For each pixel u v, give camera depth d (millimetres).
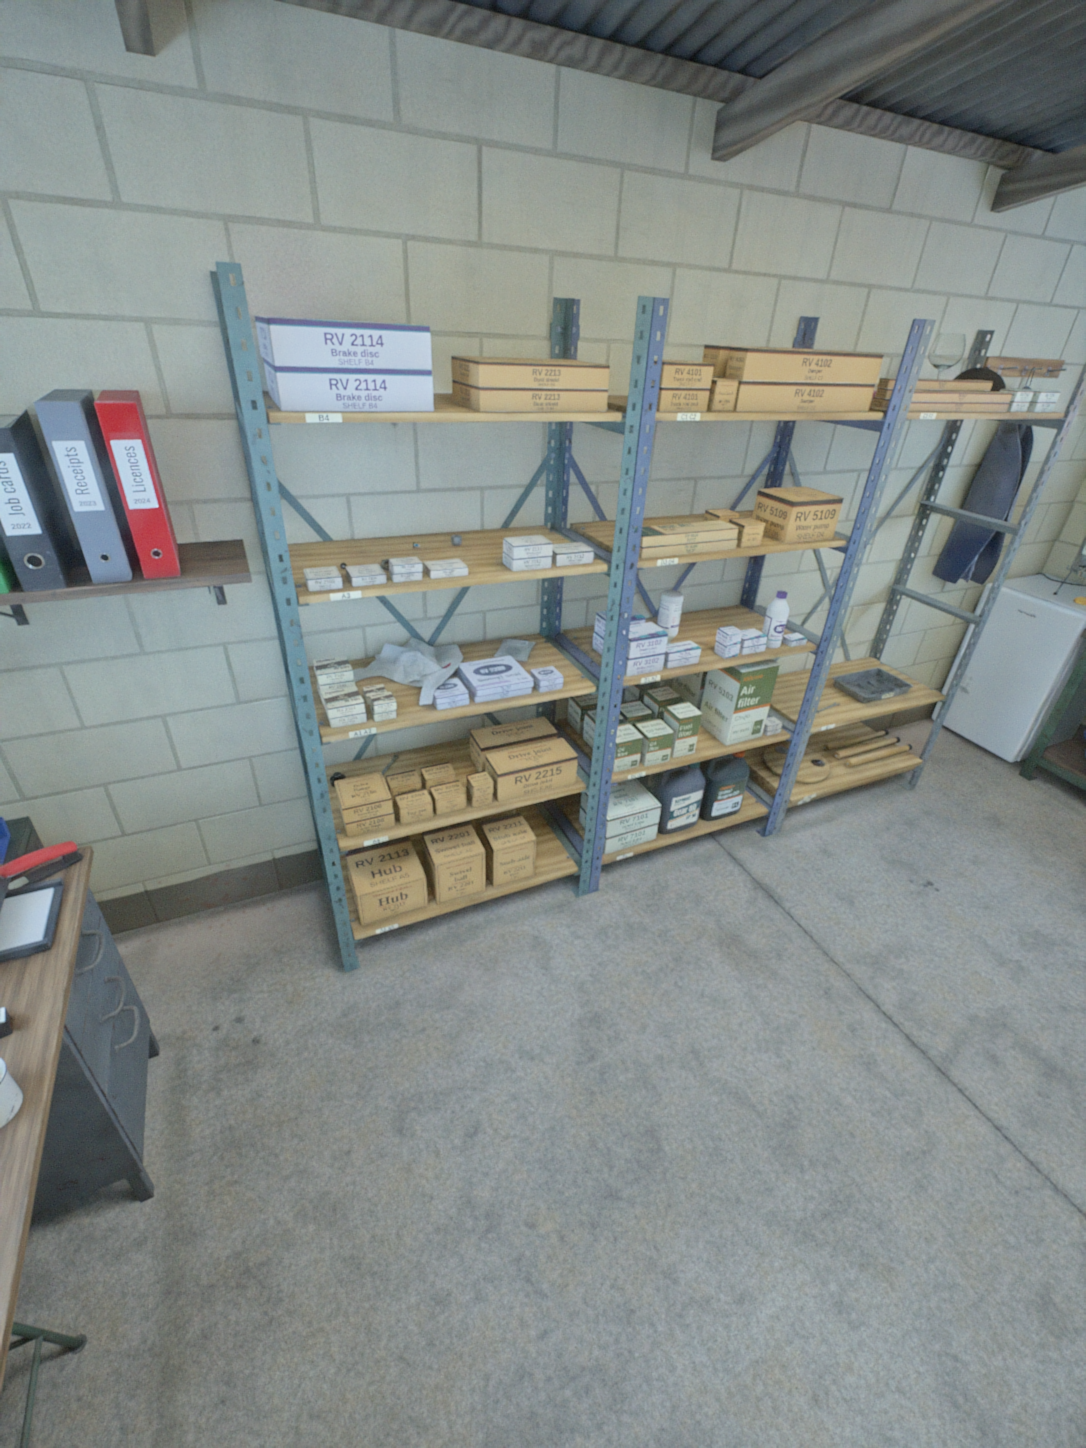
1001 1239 1580
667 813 2514
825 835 2836
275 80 1366
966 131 2024
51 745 1824
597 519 2205
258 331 1454
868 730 3265
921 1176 1691
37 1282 1422
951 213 2200
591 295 1842
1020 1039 2042
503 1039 1957
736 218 1910
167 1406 1272
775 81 1568
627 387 2020
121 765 1935
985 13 1465
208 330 1521
